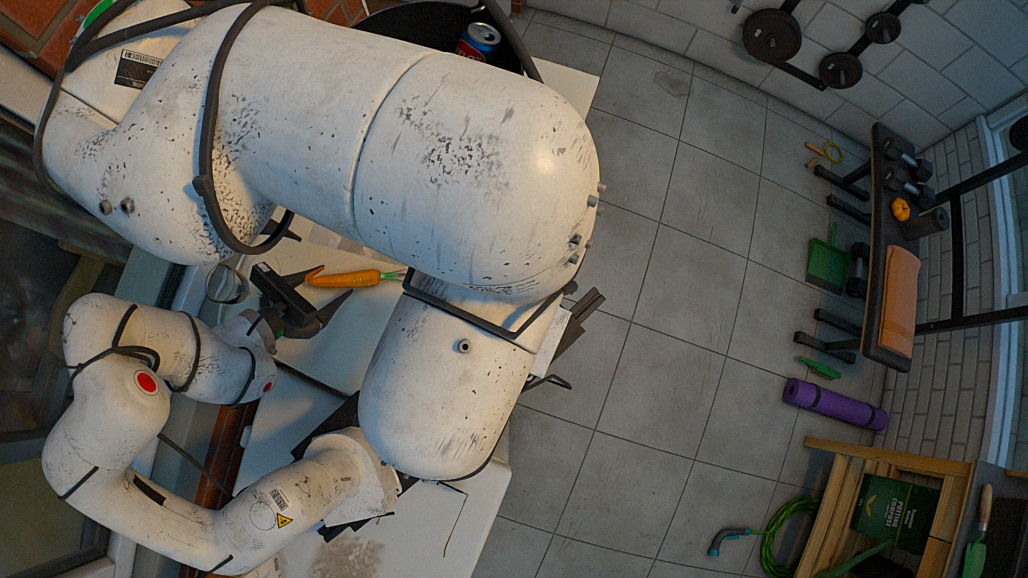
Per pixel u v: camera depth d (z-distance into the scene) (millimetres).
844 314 1612
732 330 1599
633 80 1859
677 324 1604
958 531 628
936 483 1034
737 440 1498
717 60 1826
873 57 1318
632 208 1709
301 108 113
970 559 587
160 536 284
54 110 118
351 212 125
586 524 1432
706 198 1725
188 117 115
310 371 681
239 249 137
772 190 1741
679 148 1777
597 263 1656
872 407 1418
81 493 227
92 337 248
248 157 124
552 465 1485
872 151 1383
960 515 644
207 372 375
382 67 114
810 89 1690
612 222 1694
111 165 108
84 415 224
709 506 1439
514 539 1418
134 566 573
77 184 112
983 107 1147
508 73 123
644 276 1647
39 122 117
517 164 108
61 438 218
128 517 264
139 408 250
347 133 111
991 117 1138
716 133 1801
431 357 180
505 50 610
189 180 119
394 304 709
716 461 1480
